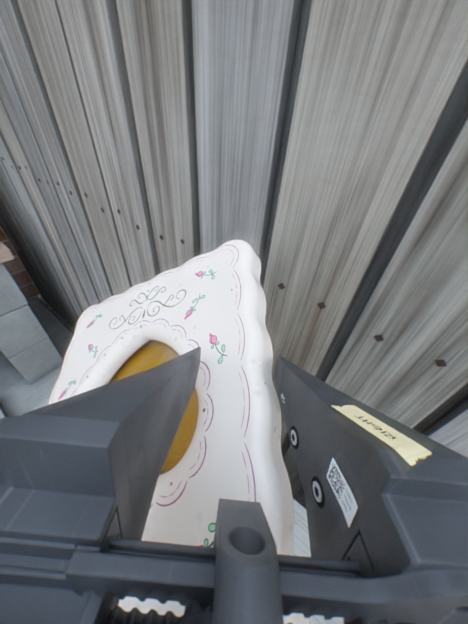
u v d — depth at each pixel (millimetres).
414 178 180
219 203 282
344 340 287
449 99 147
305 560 56
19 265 1298
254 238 276
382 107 160
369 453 57
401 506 50
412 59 143
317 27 161
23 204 768
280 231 251
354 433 62
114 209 435
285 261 265
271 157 221
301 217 230
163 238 387
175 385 89
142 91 275
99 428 53
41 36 335
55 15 301
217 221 297
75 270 770
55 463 52
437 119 149
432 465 53
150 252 431
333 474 70
